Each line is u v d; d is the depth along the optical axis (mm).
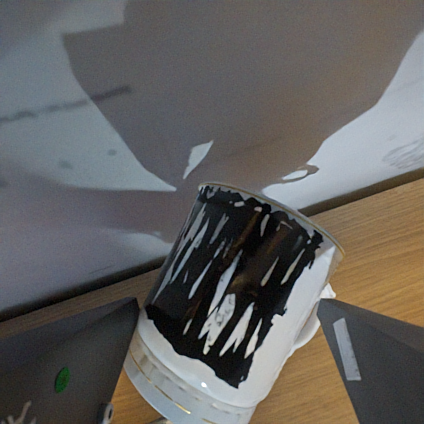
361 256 260
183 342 92
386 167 261
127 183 149
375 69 128
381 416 67
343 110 151
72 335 67
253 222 97
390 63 128
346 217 279
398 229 267
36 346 59
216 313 92
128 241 224
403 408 59
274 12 88
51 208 147
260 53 100
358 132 180
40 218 153
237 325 91
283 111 135
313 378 223
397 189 285
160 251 275
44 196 136
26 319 274
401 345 59
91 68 86
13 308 293
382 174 277
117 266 275
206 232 105
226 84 108
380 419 68
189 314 95
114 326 92
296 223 95
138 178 148
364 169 247
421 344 57
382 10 100
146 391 92
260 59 103
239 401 93
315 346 233
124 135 116
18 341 62
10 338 64
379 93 147
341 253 107
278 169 192
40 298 291
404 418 58
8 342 62
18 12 67
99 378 80
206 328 92
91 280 290
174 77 98
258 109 128
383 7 99
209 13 82
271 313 94
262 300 93
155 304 106
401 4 100
